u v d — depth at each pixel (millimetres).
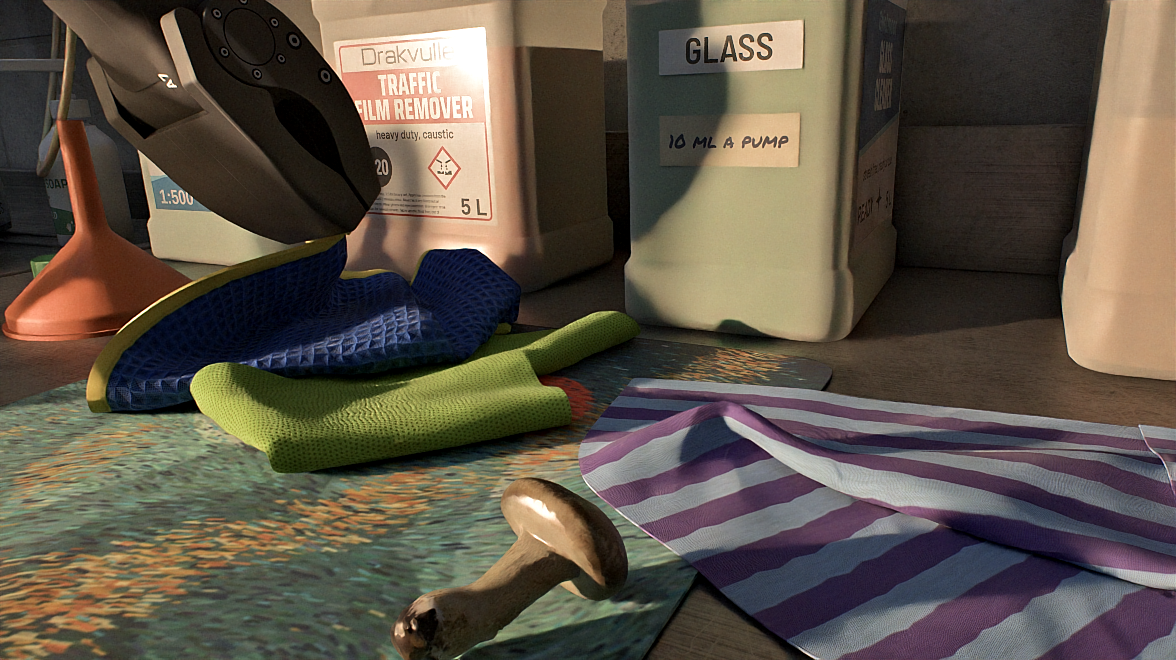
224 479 288
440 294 468
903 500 241
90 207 512
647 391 354
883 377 370
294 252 407
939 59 562
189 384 346
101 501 275
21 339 487
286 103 388
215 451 312
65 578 230
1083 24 518
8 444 326
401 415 303
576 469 285
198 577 228
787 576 220
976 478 246
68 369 427
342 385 357
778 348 417
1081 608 202
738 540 236
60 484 289
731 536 237
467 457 298
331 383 361
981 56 550
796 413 324
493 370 352
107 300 494
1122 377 359
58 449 319
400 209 588
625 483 270
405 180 578
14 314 492
